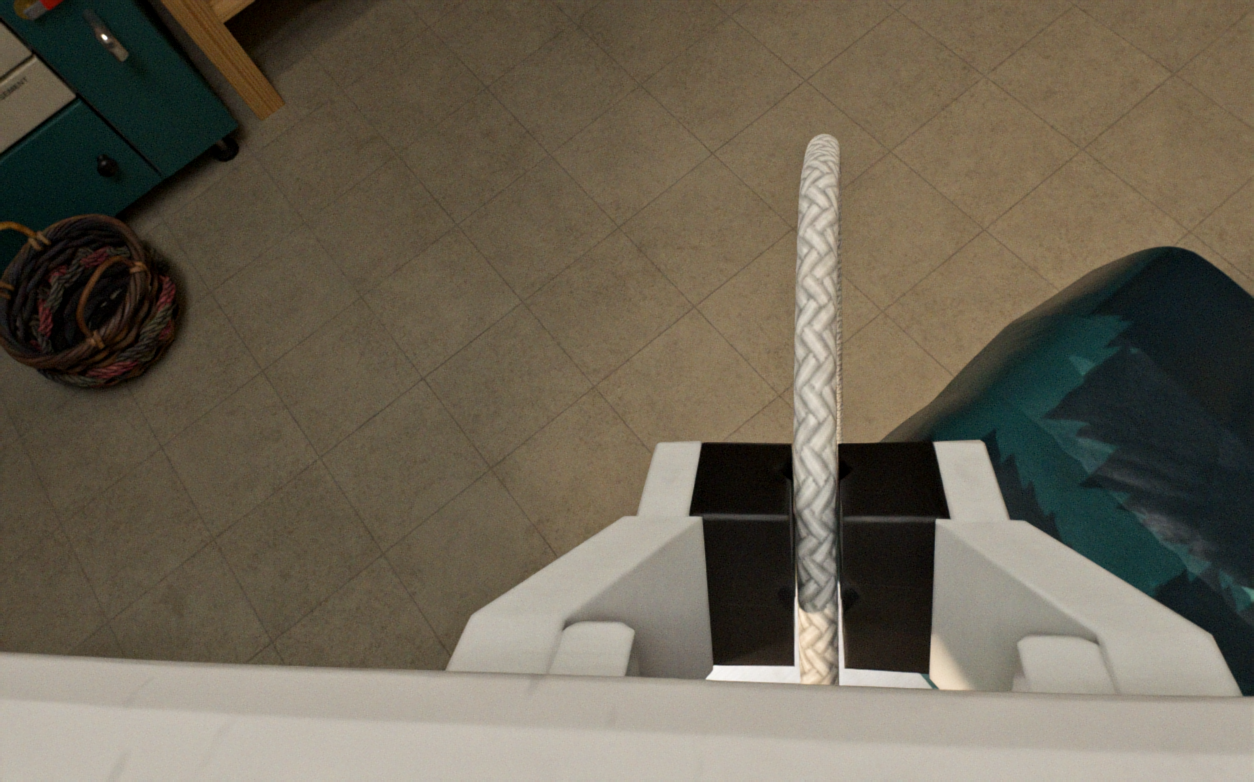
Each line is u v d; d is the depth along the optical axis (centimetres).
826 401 10.1
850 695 6.0
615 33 180.7
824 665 10.9
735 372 150.7
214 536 156.6
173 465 163.0
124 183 172.4
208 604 152.3
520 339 160.0
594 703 6.1
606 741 5.7
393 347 163.9
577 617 8.2
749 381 149.7
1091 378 48.4
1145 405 47.5
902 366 146.2
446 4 191.2
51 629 155.7
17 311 164.8
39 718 6.3
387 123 182.6
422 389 159.8
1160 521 45.7
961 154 157.9
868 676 45.6
